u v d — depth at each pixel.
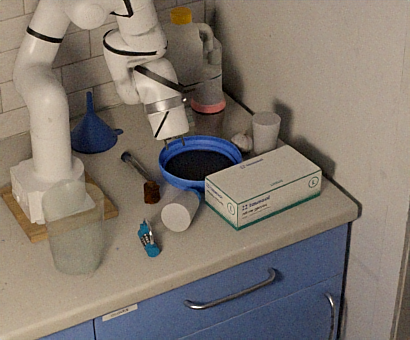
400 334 2.244
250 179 2.150
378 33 1.980
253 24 2.392
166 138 2.152
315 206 2.188
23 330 1.887
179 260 2.046
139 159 2.336
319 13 2.139
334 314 2.318
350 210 2.184
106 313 1.970
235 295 2.113
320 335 2.393
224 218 2.147
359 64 2.068
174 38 2.320
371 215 2.190
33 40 2.081
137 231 2.123
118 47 2.050
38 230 2.102
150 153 2.355
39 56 2.095
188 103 2.401
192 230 2.124
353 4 2.024
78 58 2.405
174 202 2.089
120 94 2.126
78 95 2.457
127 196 2.222
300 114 2.327
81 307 1.936
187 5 2.486
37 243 2.091
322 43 2.164
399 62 1.949
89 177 2.254
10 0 2.238
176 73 2.341
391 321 2.214
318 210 2.176
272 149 2.287
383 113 2.045
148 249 2.042
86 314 1.944
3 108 2.368
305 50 2.230
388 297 2.199
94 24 1.970
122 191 2.237
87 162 2.328
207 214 2.168
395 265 2.140
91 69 2.439
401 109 1.968
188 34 2.332
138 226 2.136
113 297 1.962
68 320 1.928
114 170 2.301
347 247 2.314
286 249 2.178
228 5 2.469
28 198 2.085
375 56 2.012
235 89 2.564
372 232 2.206
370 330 2.326
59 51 2.369
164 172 2.241
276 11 2.287
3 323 1.897
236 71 2.532
